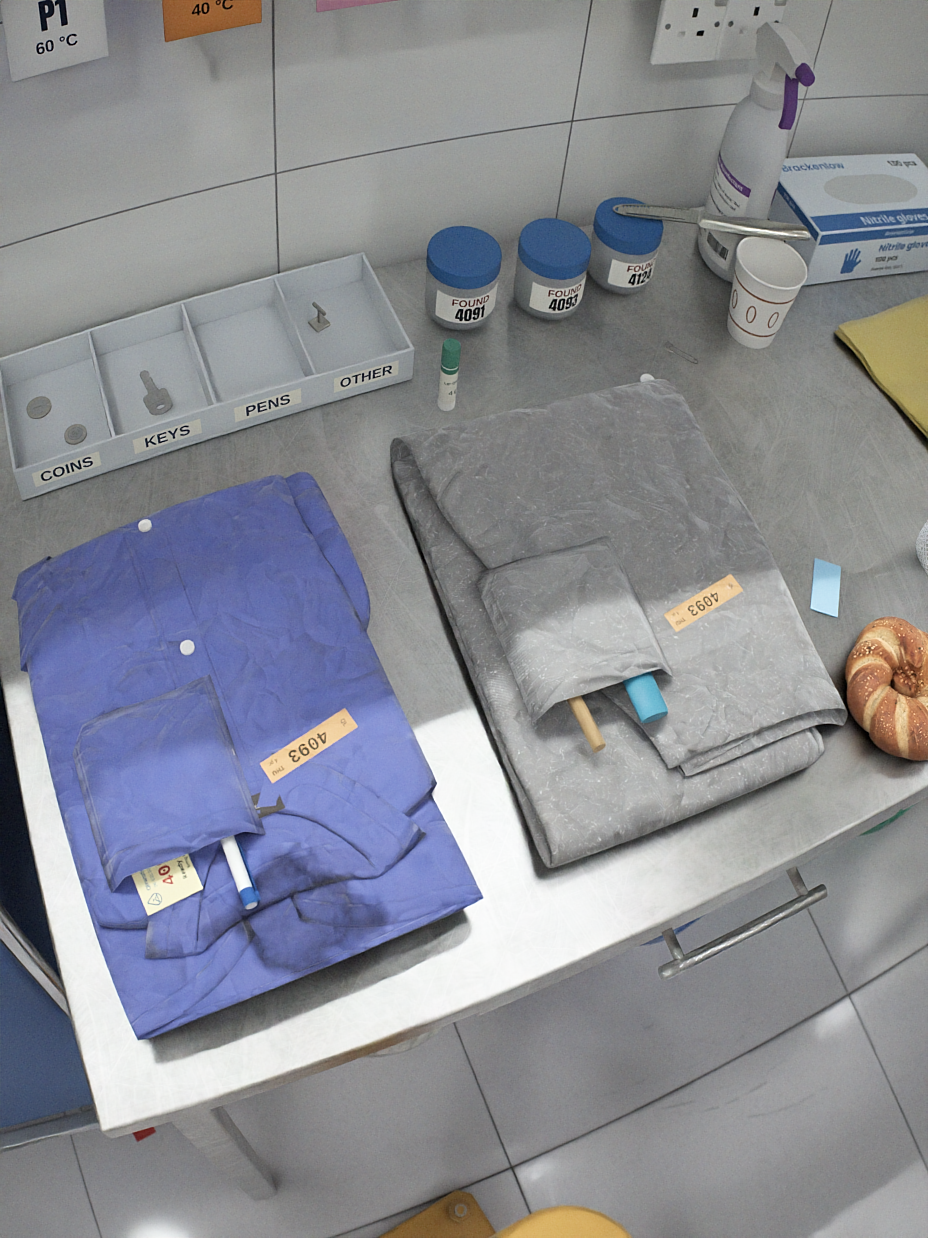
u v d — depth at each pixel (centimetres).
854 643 85.0
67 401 90.9
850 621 86.1
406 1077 146.3
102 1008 64.5
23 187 81.2
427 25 85.8
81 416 90.1
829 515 92.0
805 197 106.4
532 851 73.5
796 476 94.0
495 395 95.7
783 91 92.2
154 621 76.5
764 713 76.3
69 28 66.3
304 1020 65.8
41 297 90.4
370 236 101.7
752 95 93.7
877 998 156.8
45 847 70.0
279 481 84.5
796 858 75.0
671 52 93.0
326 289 100.7
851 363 103.1
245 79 83.0
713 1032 153.0
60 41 66.7
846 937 162.3
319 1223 133.4
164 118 82.5
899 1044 152.6
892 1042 152.8
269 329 97.3
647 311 103.7
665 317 103.5
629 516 85.1
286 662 75.7
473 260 95.5
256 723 73.0
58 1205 129.6
